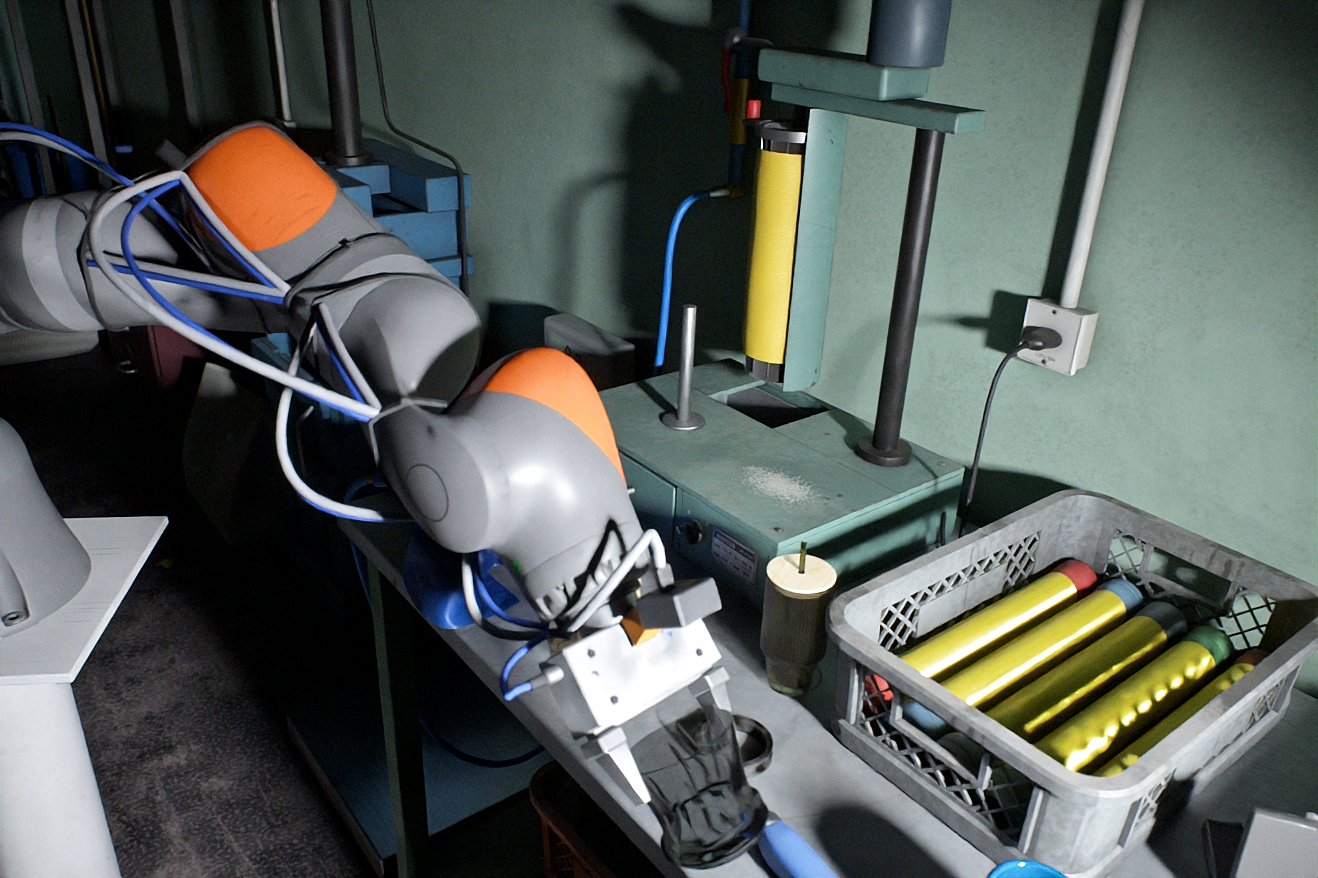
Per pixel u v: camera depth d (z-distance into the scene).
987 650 1.037
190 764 2.019
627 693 0.727
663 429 1.334
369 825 1.795
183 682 2.237
